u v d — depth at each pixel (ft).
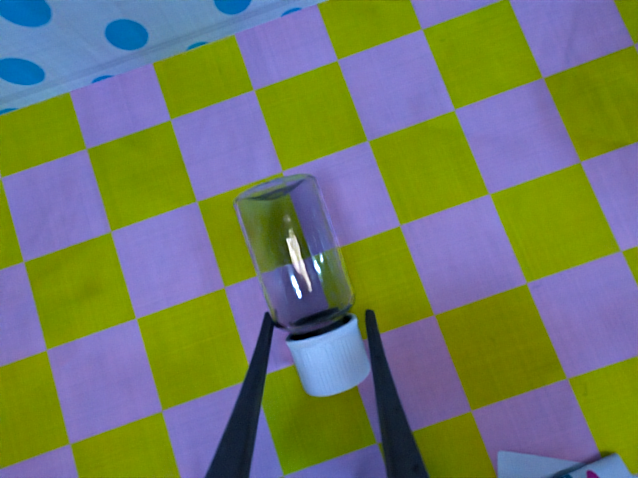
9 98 0.548
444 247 0.522
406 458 0.303
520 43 0.547
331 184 0.538
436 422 0.498
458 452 0.493
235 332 0.523
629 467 0.482
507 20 0.552
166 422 0.514
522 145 0.532
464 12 0.556
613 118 0.530
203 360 0.521
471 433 0.495
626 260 0.509
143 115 0.562
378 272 0.522
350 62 0.556
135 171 0.554
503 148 0.532
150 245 0.541
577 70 0.539
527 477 0.481
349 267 0.525
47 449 0.518
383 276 0.521
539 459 0.485
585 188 0.521
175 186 0.549
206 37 0.558
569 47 0.543
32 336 0.535
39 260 0.546
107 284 0.538
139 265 0.539
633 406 0.490
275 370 0.515
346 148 0.543
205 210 0.543
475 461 0.491
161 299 0.532
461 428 0.496
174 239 0.541
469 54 0.549
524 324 0.506
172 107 0.562
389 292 0.519
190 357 0.522
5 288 0.544
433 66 0.550
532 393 0.497
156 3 0.477
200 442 0.509
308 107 0.552
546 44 0.545
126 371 0.524
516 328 0.506
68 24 0.465
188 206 0.545
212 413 0.513
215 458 0.308
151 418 0.516
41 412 0.524
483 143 0.534
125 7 0.468
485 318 0.509
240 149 0.550
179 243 0.540
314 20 0.566
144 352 0.526
